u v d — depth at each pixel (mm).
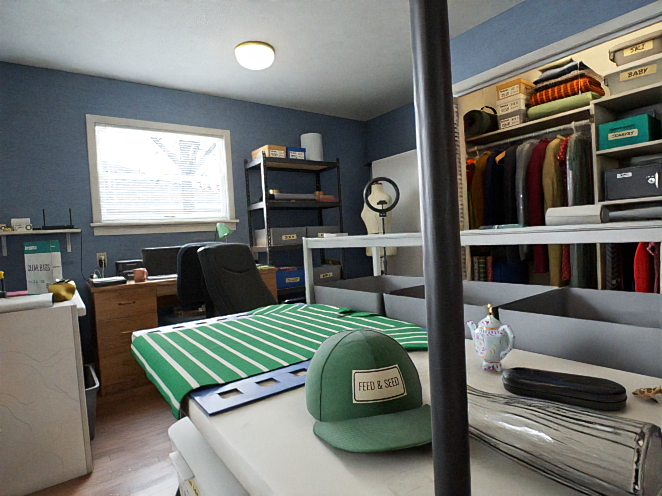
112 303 2573
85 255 3035
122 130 3270
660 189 2200
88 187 3052
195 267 2648
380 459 437
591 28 2093
